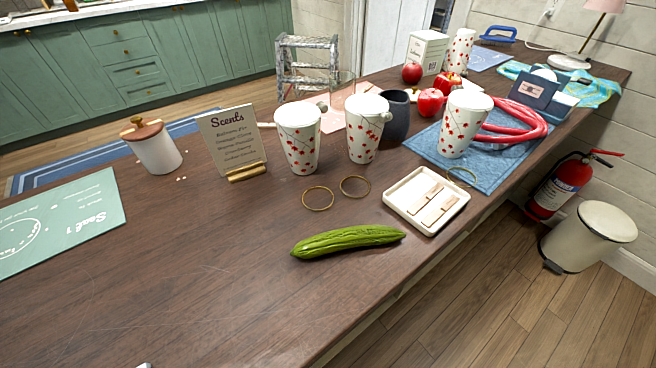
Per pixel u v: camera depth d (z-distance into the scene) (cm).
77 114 215.7
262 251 40.8
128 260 39.5
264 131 65.0
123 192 49.8
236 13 245.3
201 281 37.2
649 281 122.8
